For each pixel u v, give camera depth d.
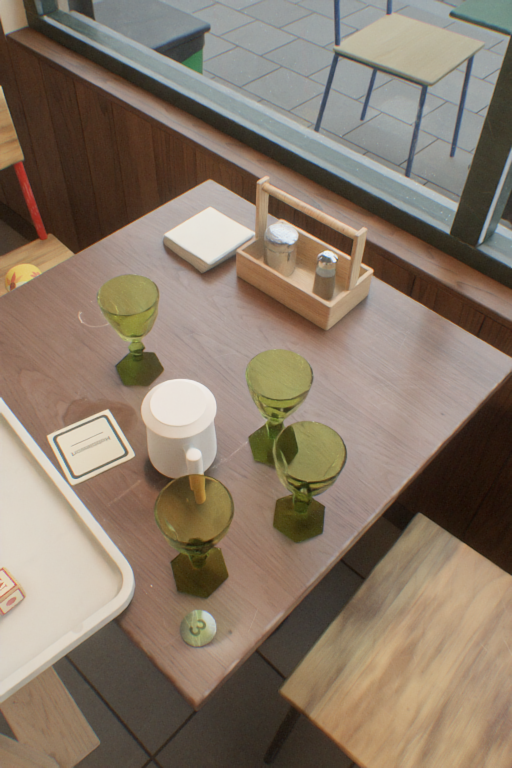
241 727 1.396
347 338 1.081
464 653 1.043
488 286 1.143
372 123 2.950
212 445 0.886
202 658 0.758
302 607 1.561
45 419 0.964
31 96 1.792
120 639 1.504
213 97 1.455
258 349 1.061
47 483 0.881
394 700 0.996
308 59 3.323
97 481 0.901
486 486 1.367
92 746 1.080
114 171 1.706
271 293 1.131
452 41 2.423
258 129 1.376
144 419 0.833
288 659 1.486
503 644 1.053
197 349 1.058
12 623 0.764
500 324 1.111
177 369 1.031
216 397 0.998
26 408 0.976
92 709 1.411
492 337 1.138
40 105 1.784
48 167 1.955
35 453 0.892
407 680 1.015
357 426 0.970
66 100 1.678
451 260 1.184
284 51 3.372
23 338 1.064
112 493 0.890
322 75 3.221
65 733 1.090
